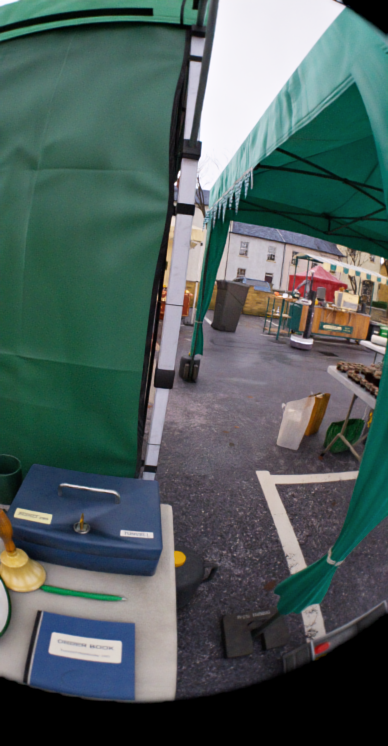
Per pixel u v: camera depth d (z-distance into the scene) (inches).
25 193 24.59
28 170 24.47
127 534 15.17
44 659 6.18
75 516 16.16
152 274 25.71
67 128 23.36
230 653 18.37
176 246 24.87
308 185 102.92
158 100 22.58
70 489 18.73
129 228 24.91
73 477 20.13
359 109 41.19
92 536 14.66
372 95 15.92
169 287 25.51
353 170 84.94
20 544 14.39
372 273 255.52
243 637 21.56
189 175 23.71
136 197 24.46
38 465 20.77
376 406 19.52
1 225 24.90
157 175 24.20
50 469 20.58
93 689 3.91
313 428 89.83
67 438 28.36
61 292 26.04
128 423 28.03
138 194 24.40
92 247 25.34
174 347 26.38
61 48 21.61
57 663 6.09
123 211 24.48
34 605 10.83
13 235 24.97
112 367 26.88
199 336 135.53
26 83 22.73
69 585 13.18
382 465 16.23
